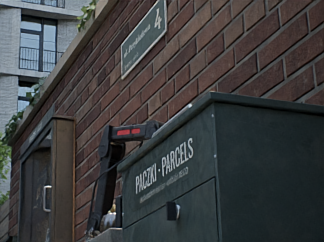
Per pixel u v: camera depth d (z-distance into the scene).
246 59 2.252
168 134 1.821
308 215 1.600
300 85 1.948
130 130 2.672
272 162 1.615
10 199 5.396
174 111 2.718
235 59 2.319
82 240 3.615
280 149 1.633
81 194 3.712
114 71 3.431
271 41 2.114
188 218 1.665
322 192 1.632
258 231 1.546
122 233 2.235
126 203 2.059
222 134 1.595
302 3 1.984
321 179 1.643
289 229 1.573
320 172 1.648
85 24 3.854
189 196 1.673
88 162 3.668
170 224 1.755
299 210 1.597
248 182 1.577
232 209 1.542
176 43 2.770
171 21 2.853
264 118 1.646
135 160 2.020
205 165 1.618
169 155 1.810
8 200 5.501
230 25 2.378
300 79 1.951
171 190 1.776
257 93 2.158
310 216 1.601
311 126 1.682
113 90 3.417
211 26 2.500
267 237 1.548
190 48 2.644
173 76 2.774
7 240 4.695
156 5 2.991
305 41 1.949
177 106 2.697
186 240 1.662
